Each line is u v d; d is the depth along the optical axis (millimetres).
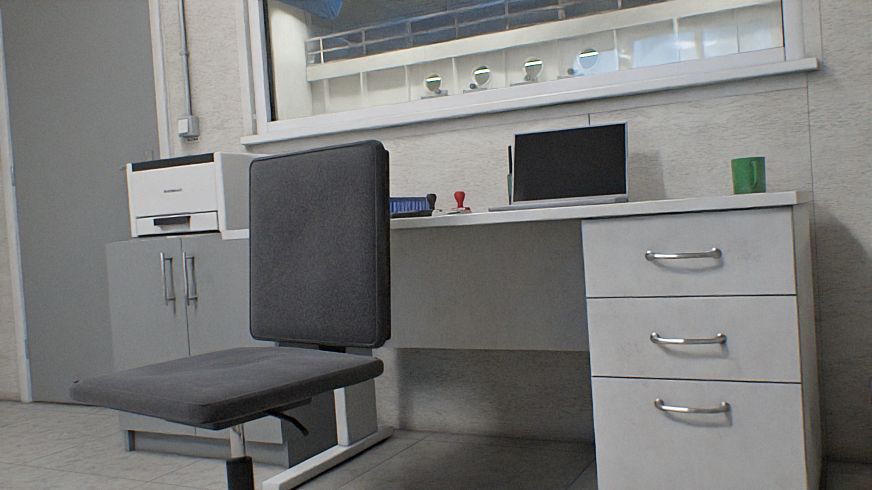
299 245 1759
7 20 3625
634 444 1655
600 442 1689
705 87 2244
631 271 1638
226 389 1339
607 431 1680
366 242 1624
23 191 3638
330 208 1697
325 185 1700
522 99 2457
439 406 2696
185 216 2533
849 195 2094
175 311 2552
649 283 1623
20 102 3614
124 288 2654
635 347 1643
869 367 2095
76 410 3441
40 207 3590
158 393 1369
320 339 1716
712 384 1576
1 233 3724
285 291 1778
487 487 2116
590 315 1684
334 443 2611
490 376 2602
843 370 2123
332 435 2603
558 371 2493
